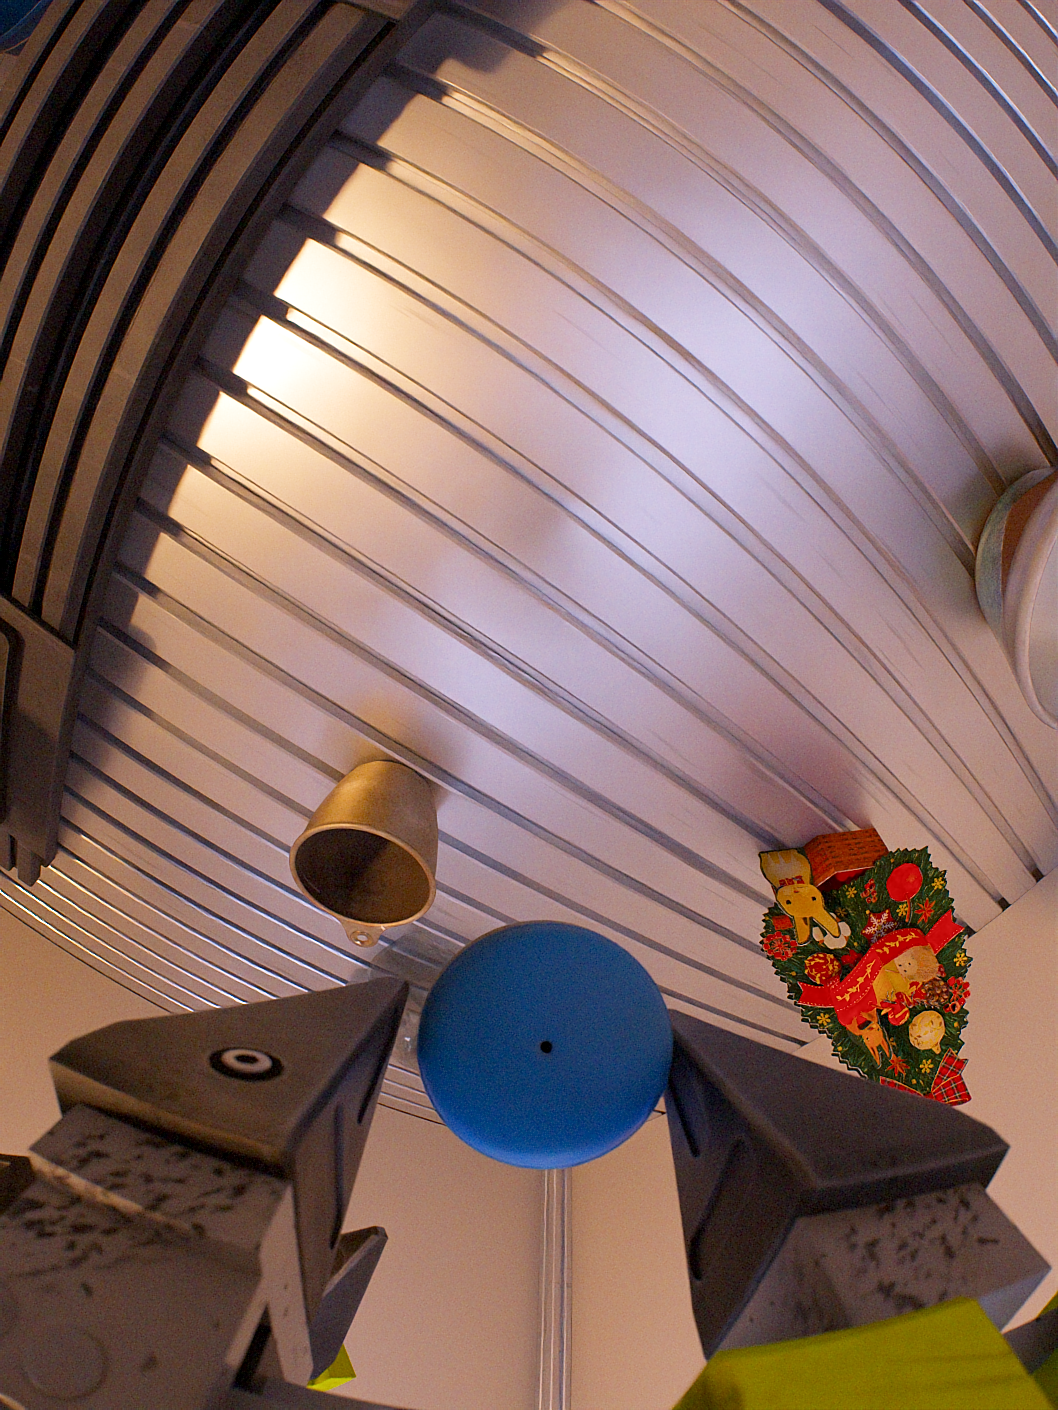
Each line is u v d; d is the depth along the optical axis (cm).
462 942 40.8
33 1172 6.0
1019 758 32.1
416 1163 55.1
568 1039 7.3
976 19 9.6
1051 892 35.4
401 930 40.1
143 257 16.0
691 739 30.8
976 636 26.7
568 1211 56.8
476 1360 37.7
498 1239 51.8
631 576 26.5
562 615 27.7
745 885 38.2
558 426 23.2
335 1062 5.5
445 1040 7.4
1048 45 9.0
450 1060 7.2
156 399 21.1
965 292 17.9
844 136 15.1
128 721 32.0
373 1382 31.4
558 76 15.1
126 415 19.4
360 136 16.7
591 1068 7.1
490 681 29.6
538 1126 6.7
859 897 30.7
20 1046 37.9
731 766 31.6
